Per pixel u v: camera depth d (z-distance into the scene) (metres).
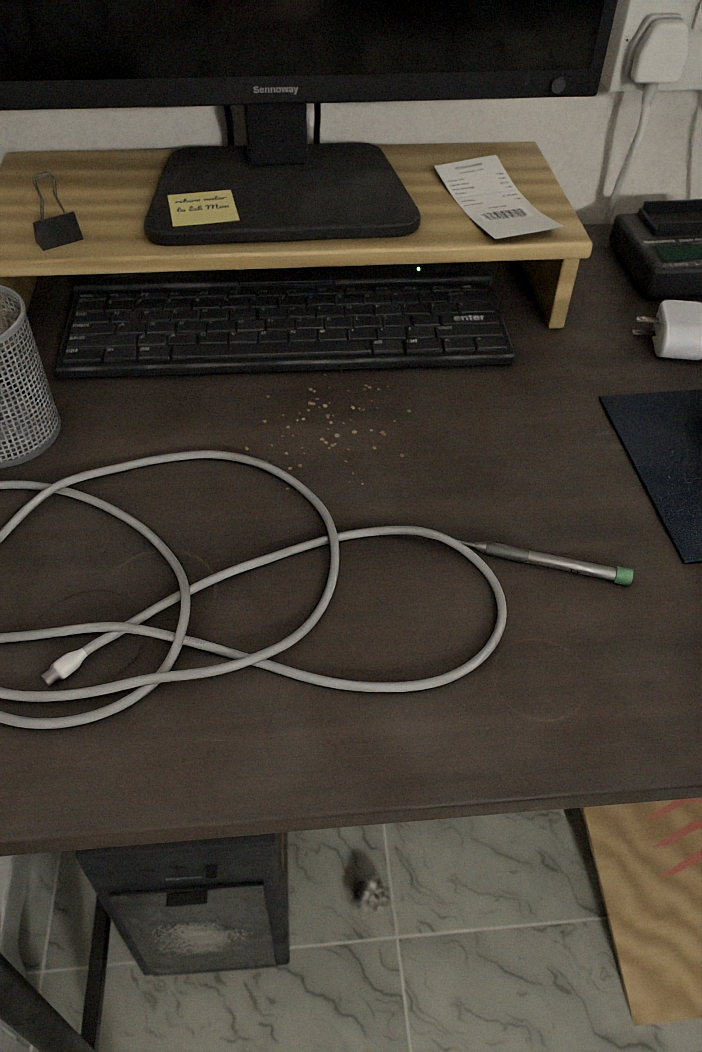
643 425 0.630
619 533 0.559
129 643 0.492
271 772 0.439
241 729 0.456
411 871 1.134
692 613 0.515
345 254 0.638
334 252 0.636
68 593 0.516
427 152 0.755
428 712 0.465
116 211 0.670
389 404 0.646
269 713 0.463
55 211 0.668
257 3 0.581
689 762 0.447
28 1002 0.653
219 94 0.622
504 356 0.673
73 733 0.452
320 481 0.587
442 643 0.496
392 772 0.440
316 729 0.456
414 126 0.787
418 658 0.489
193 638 0.487
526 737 0.456
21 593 0.516
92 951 0.922
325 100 0.633
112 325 0.683
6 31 0.577
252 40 0.597
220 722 0.458
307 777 0.438
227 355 0.660
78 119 0.755
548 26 0.612
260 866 0.800
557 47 0.624
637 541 0.554
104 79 0.605
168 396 0.647
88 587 0.520
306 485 0.584
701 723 0.463
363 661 0.487
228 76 0.613
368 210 0.655
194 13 0.581
